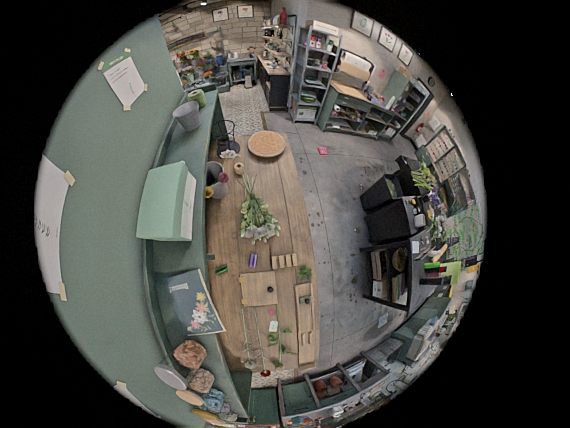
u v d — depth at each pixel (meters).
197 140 0.407
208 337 0.251
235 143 0.875
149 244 0.299
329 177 1.836
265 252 0.716
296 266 0.693
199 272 0.297
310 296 0.607
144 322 0.209
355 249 1.559
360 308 1.326
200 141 0.405
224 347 0.560
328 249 1.575
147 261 0.277
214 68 1.971
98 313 0.084
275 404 0.549
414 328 0.688
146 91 0.232
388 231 1.172
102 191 0.168
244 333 0.592
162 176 0.270
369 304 1.327
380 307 1.285
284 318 0.616
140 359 0.113
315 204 1.729
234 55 1.864
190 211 0.323
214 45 1.474
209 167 0.684
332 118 2.020
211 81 2.204
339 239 1.603
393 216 1.083
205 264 0.314
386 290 1.065
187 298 0.273
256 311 0.631
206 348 0.239
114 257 0.190
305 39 0.735
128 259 0.236
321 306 1.385
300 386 0.798
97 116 0.092
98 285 0.118
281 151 0.831
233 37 1.328
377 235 1.373
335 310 1.355
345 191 1.777
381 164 1.938
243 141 0.915
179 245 0.316
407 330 0.795
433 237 0.659
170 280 0.284
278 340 0.564
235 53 1.803
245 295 0.645
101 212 0.166
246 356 0.542
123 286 0.192
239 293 0.660
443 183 1.190
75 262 0.072
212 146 0.912
